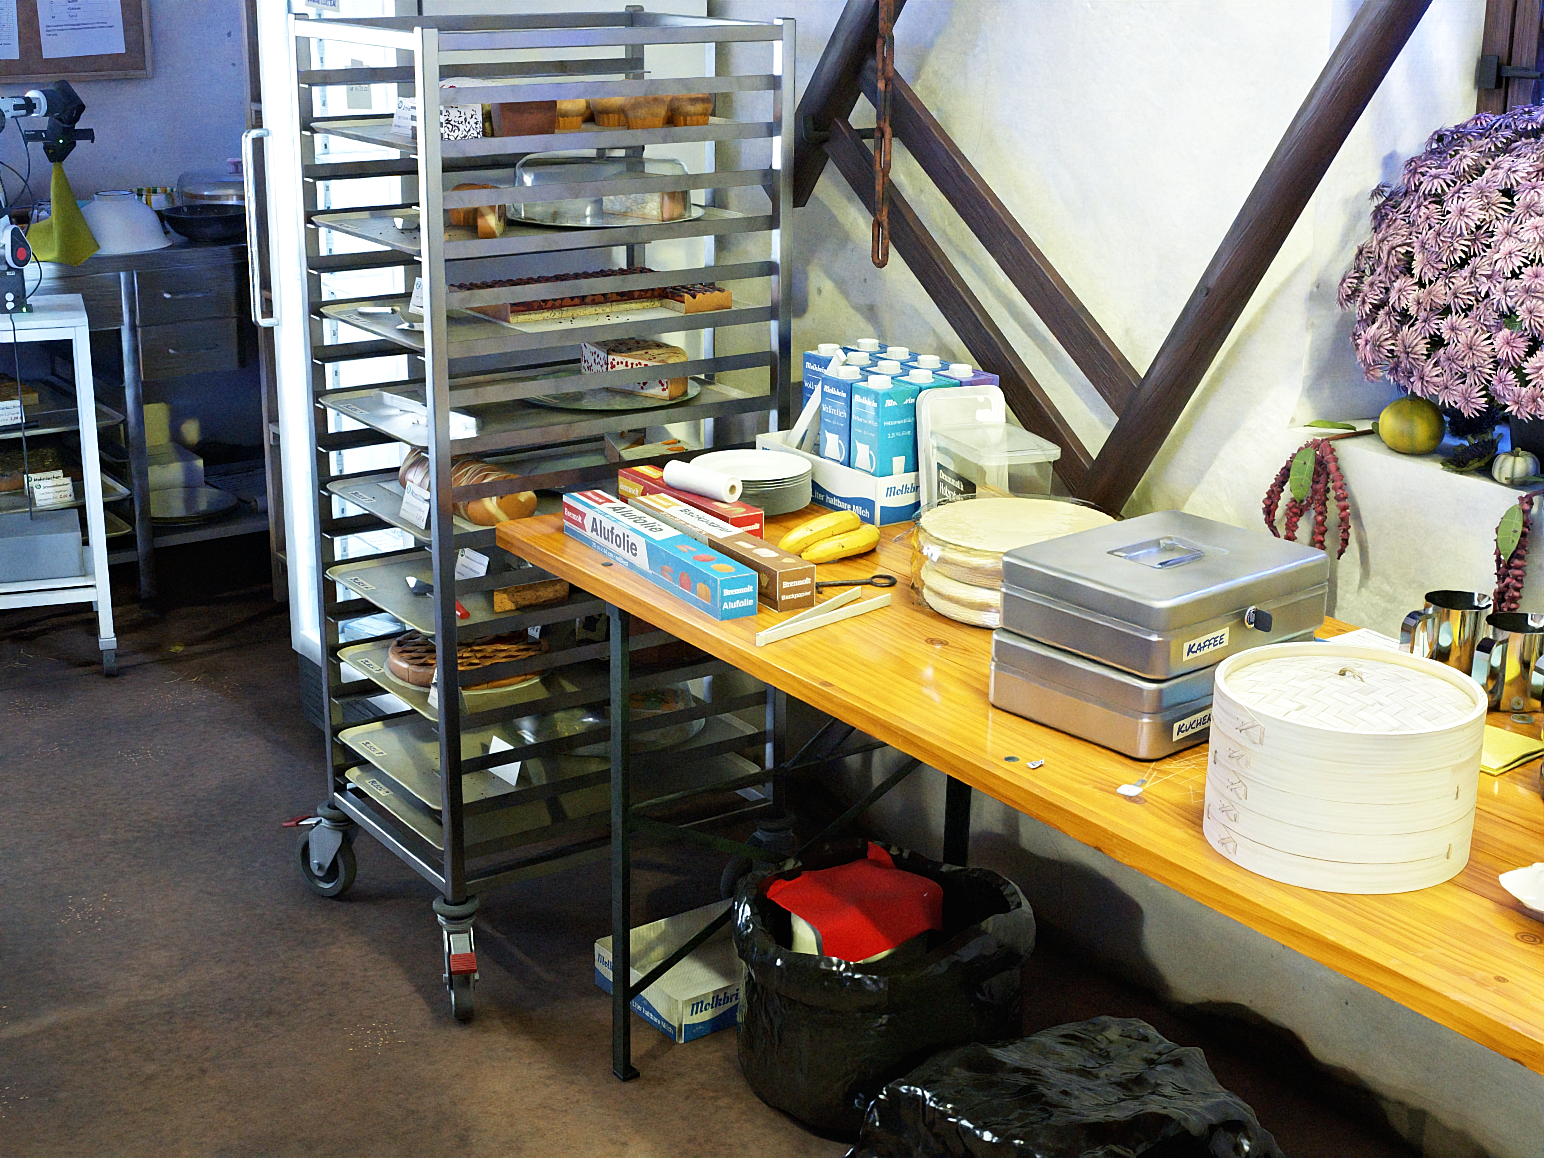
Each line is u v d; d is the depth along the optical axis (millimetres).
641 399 3400
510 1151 2946
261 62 3997
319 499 3455
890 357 3292
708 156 3473
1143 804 2165
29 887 3710
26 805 4046
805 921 3047
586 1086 3112
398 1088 3098
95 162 5451
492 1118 3025
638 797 3523
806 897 3099
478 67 3419
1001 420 3122
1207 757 2288
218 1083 3103
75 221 4840
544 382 3165
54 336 4474
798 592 2745
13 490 5095
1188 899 3257
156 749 4323
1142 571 2314
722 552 2833
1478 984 1805
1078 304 3100
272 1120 3011
